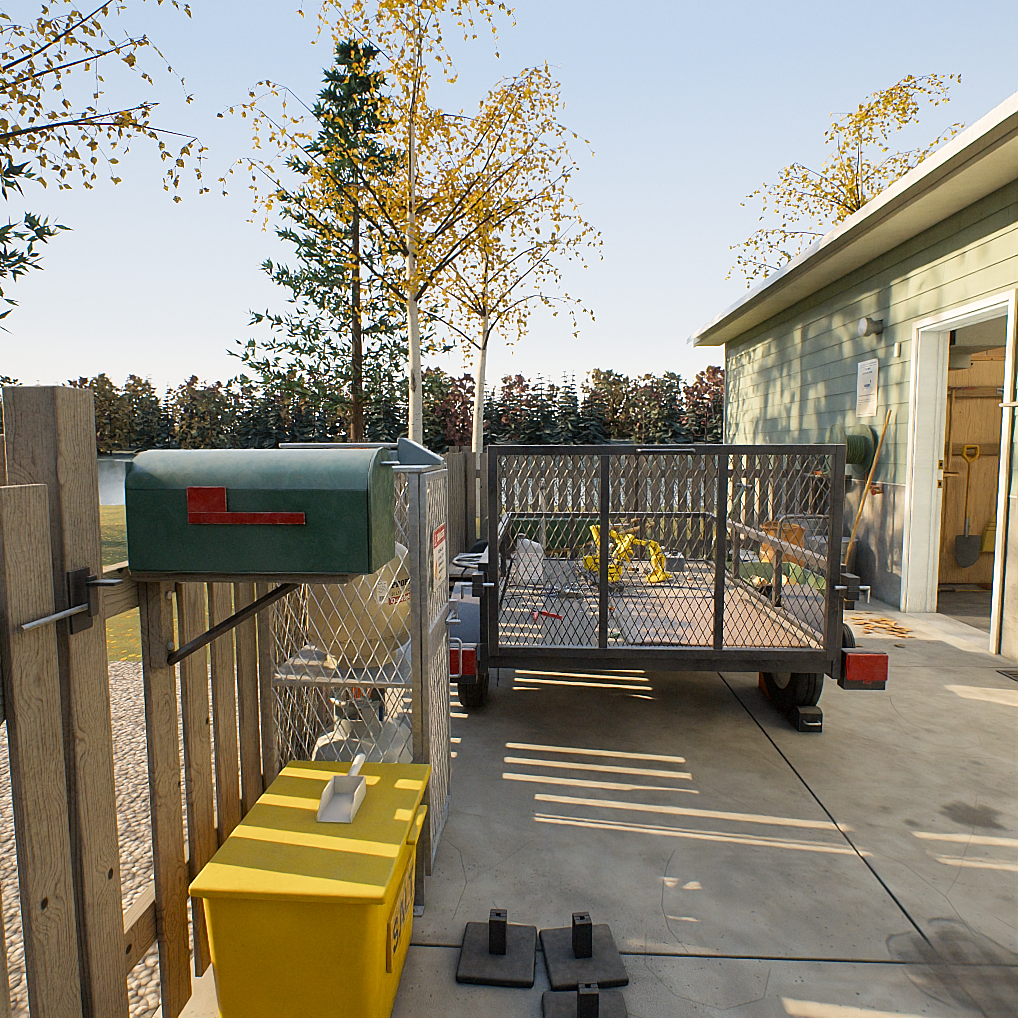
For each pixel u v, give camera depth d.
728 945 1.603
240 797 1.686
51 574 0.992
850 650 2.330
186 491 1.158
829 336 6.155
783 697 2.961
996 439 5.687
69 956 1.024
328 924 1.205
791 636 2.467
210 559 1.166
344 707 1.838
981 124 3.221
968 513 5.658
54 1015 0.990
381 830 1.372
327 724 2.154
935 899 1.758
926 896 1.770
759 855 1.960
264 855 1.286
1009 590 3.759
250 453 1.196
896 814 2.171
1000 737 2.738
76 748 1.044
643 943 1.612
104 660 1.112
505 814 2.189
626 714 3.008
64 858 1.016
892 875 1.860
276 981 1.228
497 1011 1.417
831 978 1.498
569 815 2.182
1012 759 2.544
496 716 2.992
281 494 1.149
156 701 1.279
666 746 2.684
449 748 2.089
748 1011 1.412
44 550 0.978
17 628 0.926
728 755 2.601
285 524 1.152
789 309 7.153
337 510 1.145
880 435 5.221
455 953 1.583
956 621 4.540
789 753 2.614
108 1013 1.115
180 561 1.169
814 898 1.769
